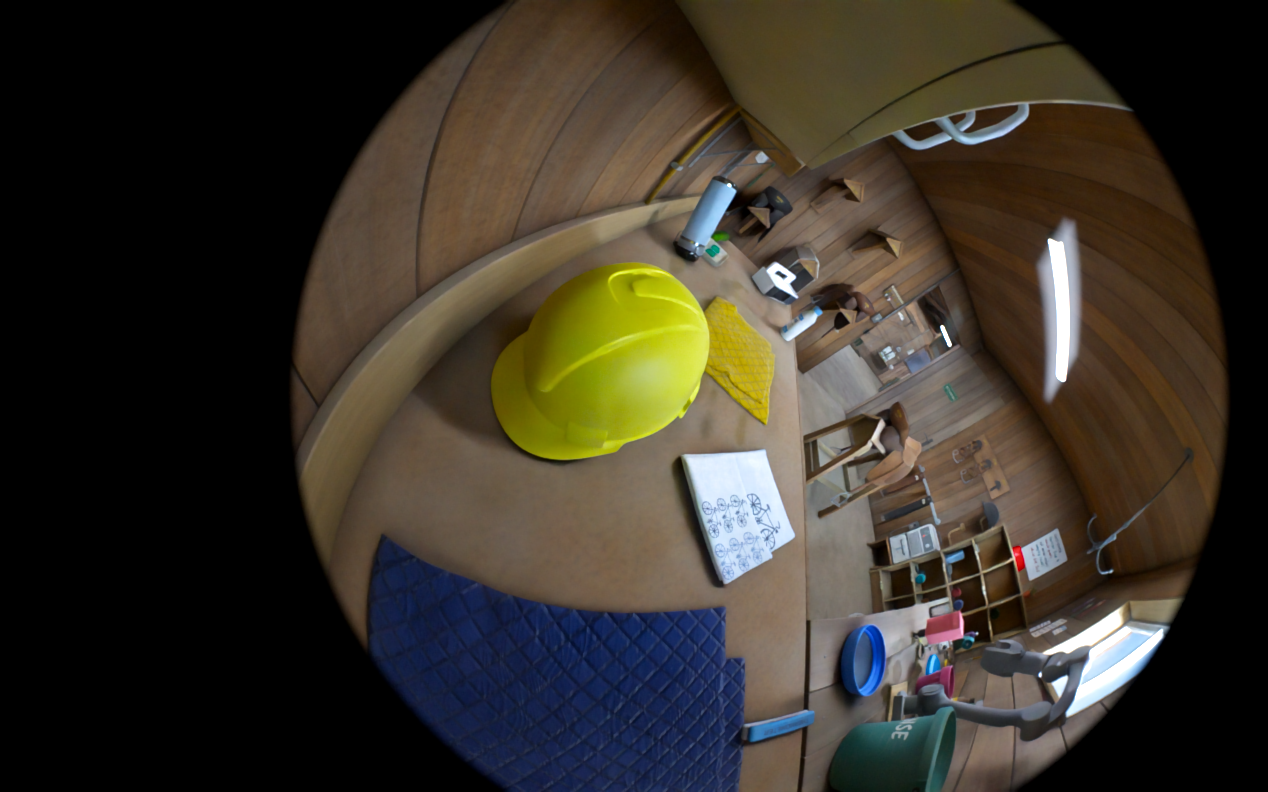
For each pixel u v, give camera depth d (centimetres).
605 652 14.8
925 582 203.1
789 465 57.3
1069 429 130.6
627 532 25.7
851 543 235.3
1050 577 104.8
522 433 20.6
